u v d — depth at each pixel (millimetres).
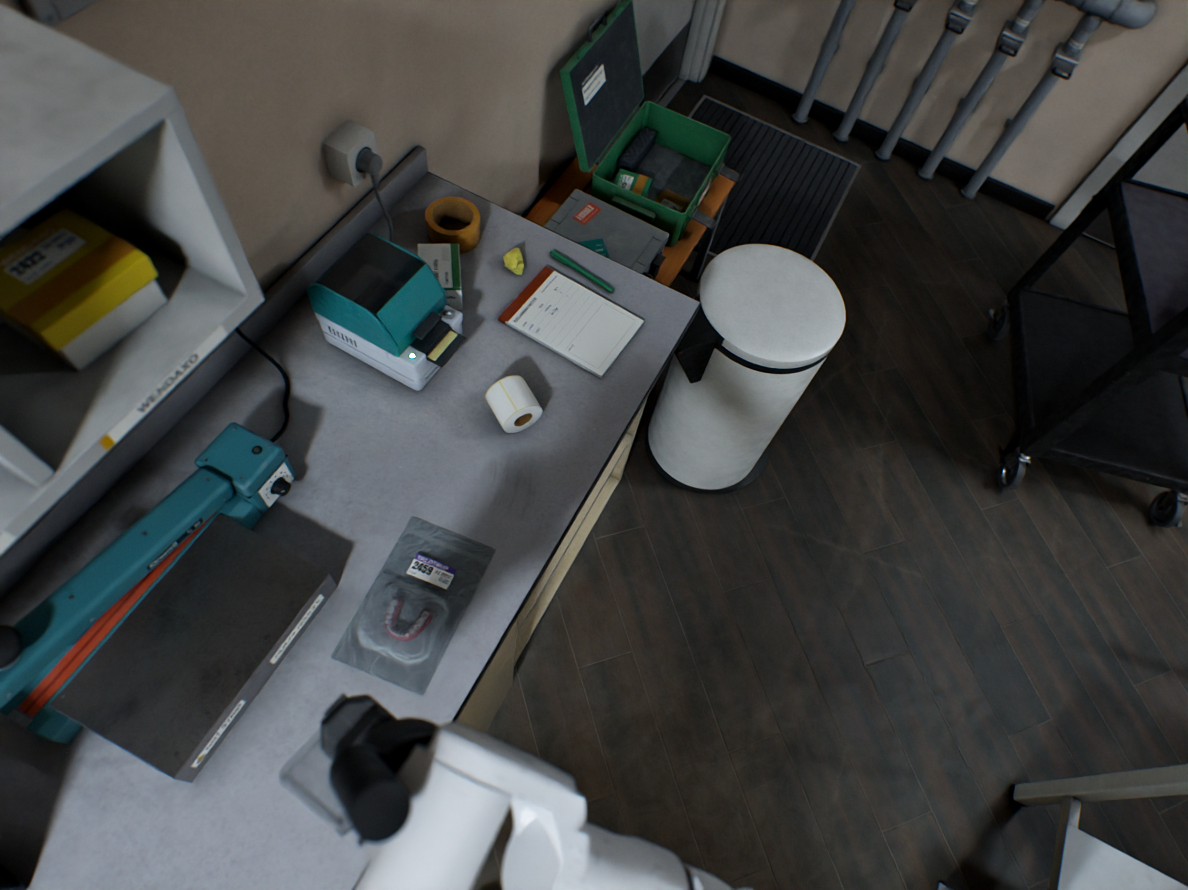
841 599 2105
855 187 2971
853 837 1809
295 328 1219
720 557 2111
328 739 607
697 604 2034
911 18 2694
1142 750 2024
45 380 650
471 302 1298
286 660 973
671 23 2717
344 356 1207
